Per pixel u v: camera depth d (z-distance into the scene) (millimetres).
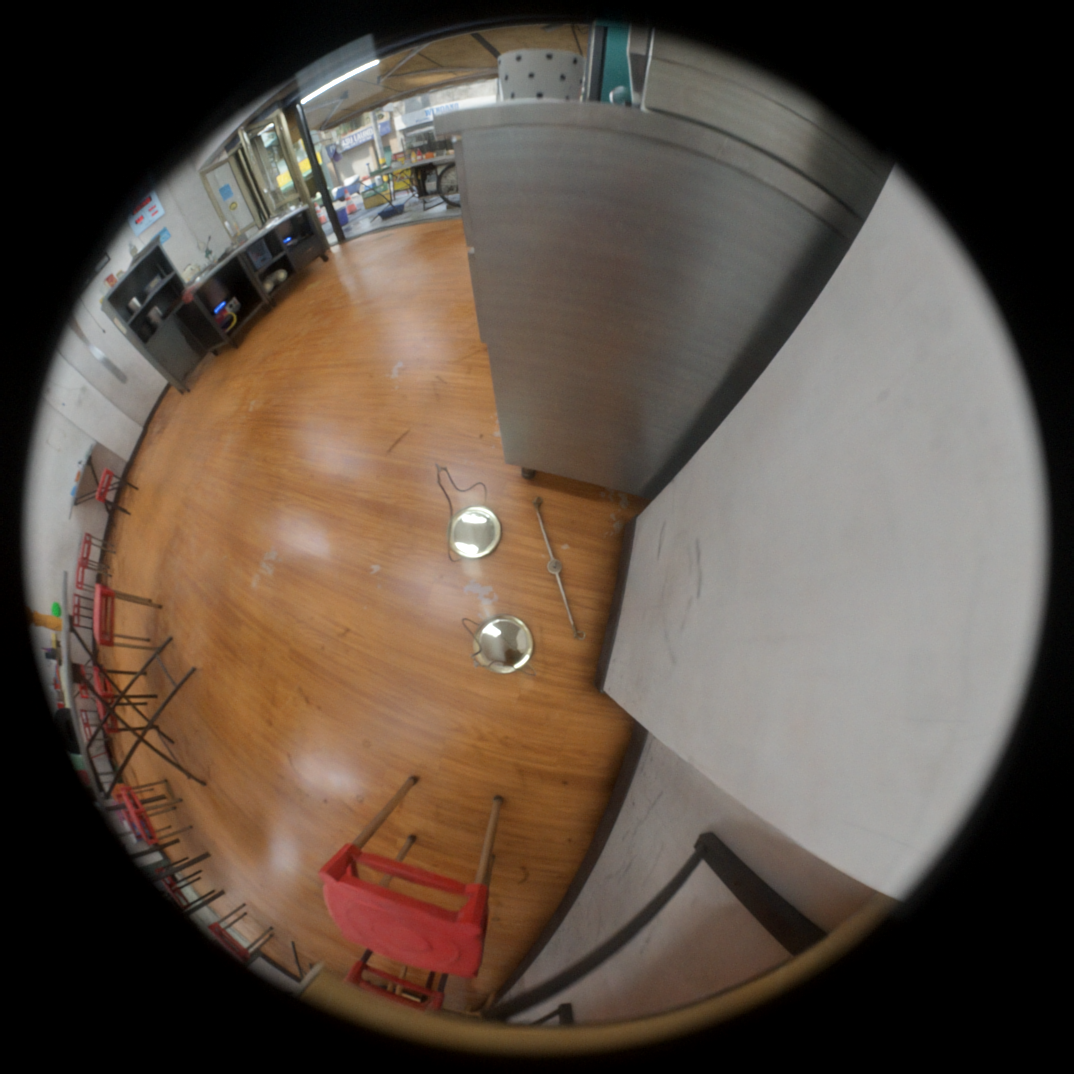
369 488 861
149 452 1012
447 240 1520
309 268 1655
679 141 66
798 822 73
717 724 215
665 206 142
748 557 254
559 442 605
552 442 611
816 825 59
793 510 194
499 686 706
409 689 694
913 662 52
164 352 695
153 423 1146
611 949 65
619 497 861
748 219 115
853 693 88
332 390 1000
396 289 1255
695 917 126
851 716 82
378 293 1255
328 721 644
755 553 243
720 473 347
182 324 742
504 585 783
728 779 162
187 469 915
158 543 773
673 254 192
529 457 694
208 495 859
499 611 763
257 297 1214
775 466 227
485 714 683
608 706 692
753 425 272
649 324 292
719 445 358
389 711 672
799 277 140
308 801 535
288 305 1370
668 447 515
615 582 789
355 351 1074
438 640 737
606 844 489
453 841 548
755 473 263
